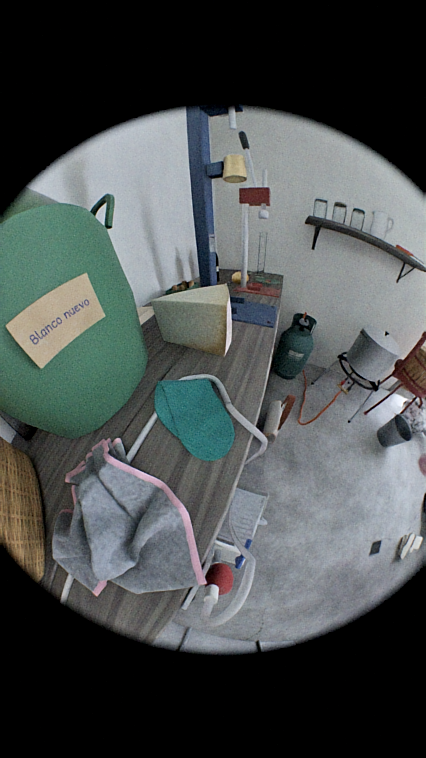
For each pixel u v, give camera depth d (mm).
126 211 256
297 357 1045
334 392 1174
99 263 100
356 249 526
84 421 146
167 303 238
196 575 67
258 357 277
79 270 81
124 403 201
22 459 92
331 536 463
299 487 721
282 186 414
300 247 709
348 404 1076
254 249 843
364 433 877
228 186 503
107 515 89
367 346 656
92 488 101
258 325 358
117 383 176
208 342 270
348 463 757
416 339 626
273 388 1242
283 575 357
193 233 615
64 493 109
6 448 68
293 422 1025
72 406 122
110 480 115
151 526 92
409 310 545
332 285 803
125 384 194
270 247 791
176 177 294
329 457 815
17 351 52
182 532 104
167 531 102
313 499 653
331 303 906
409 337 667
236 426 190
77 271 79
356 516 498
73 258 70
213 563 114
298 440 930
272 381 1293
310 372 1348
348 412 1025
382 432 779
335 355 1220
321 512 586
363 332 682
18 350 53
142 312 403
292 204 495
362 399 1092
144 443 175
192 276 785
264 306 425
